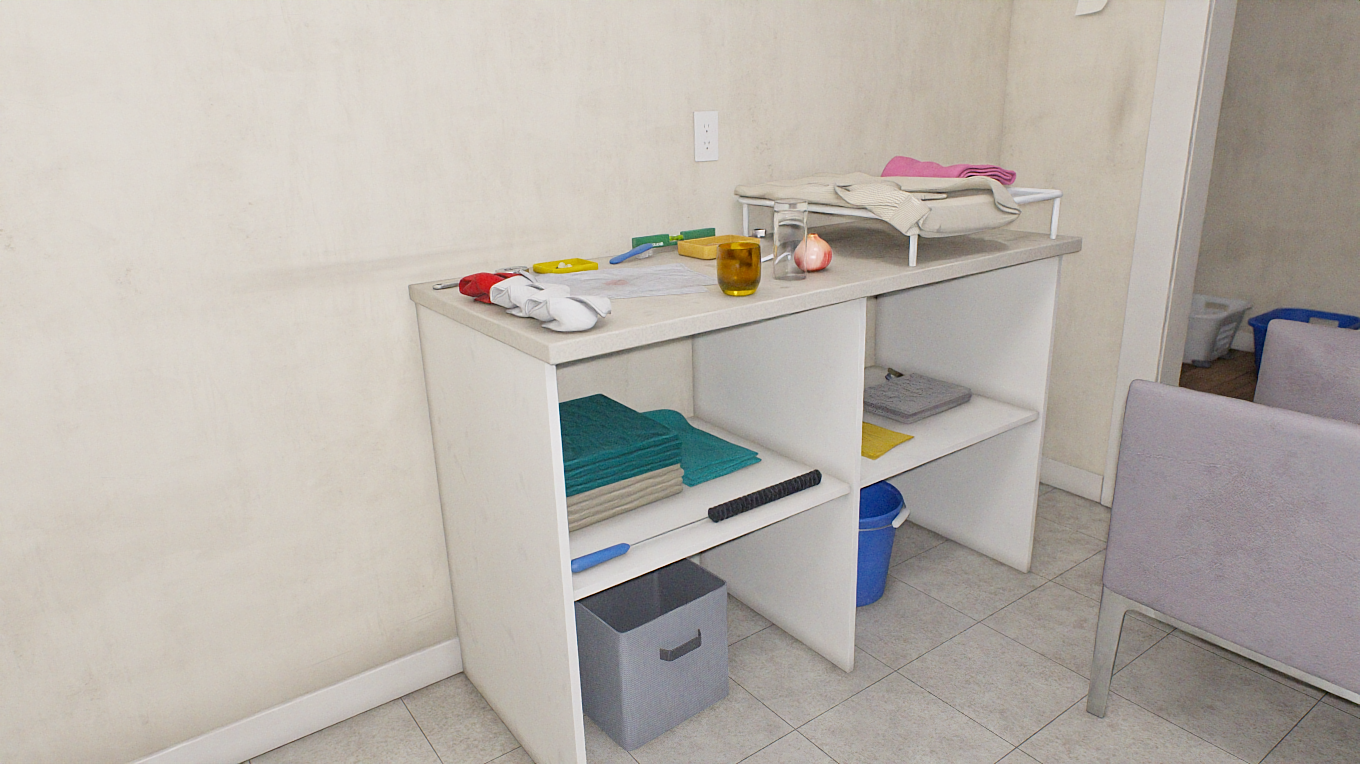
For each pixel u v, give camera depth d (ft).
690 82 6.491
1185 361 13.198
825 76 7.275
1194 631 5.137
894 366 8.289
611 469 5.400
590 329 4.291
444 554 6.170
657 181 6.518
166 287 4.769
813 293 5.002
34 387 4.517
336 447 5.533
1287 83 12.578
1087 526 8.323
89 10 4.297
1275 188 12.968
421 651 6.207
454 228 5.665
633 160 6.352
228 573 5.315
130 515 4.921
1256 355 12.410
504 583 5.307
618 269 5.675
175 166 4.664
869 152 7.794
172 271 4.768
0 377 4.422
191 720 5.385
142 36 4.448
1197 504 4.911
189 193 4.731
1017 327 7.114
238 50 4.714
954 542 8.099
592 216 6.256
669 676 5.668
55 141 4.336
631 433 5.638
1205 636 5.092
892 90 7.788
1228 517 4.790
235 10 4.663
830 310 5.686
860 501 7.578
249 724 5.570
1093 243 8.331
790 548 6.549
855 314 5.510
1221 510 4.813
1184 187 7.541
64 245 4.455
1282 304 13.204
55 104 4.303
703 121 6.618
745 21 6.661
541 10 5.676
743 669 6.373
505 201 5.832
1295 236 12.884
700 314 4.545
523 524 4.852
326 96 5.027
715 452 6.290
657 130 6.416
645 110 6.316
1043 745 5.541
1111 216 8.137
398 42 5.195
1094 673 5.723
